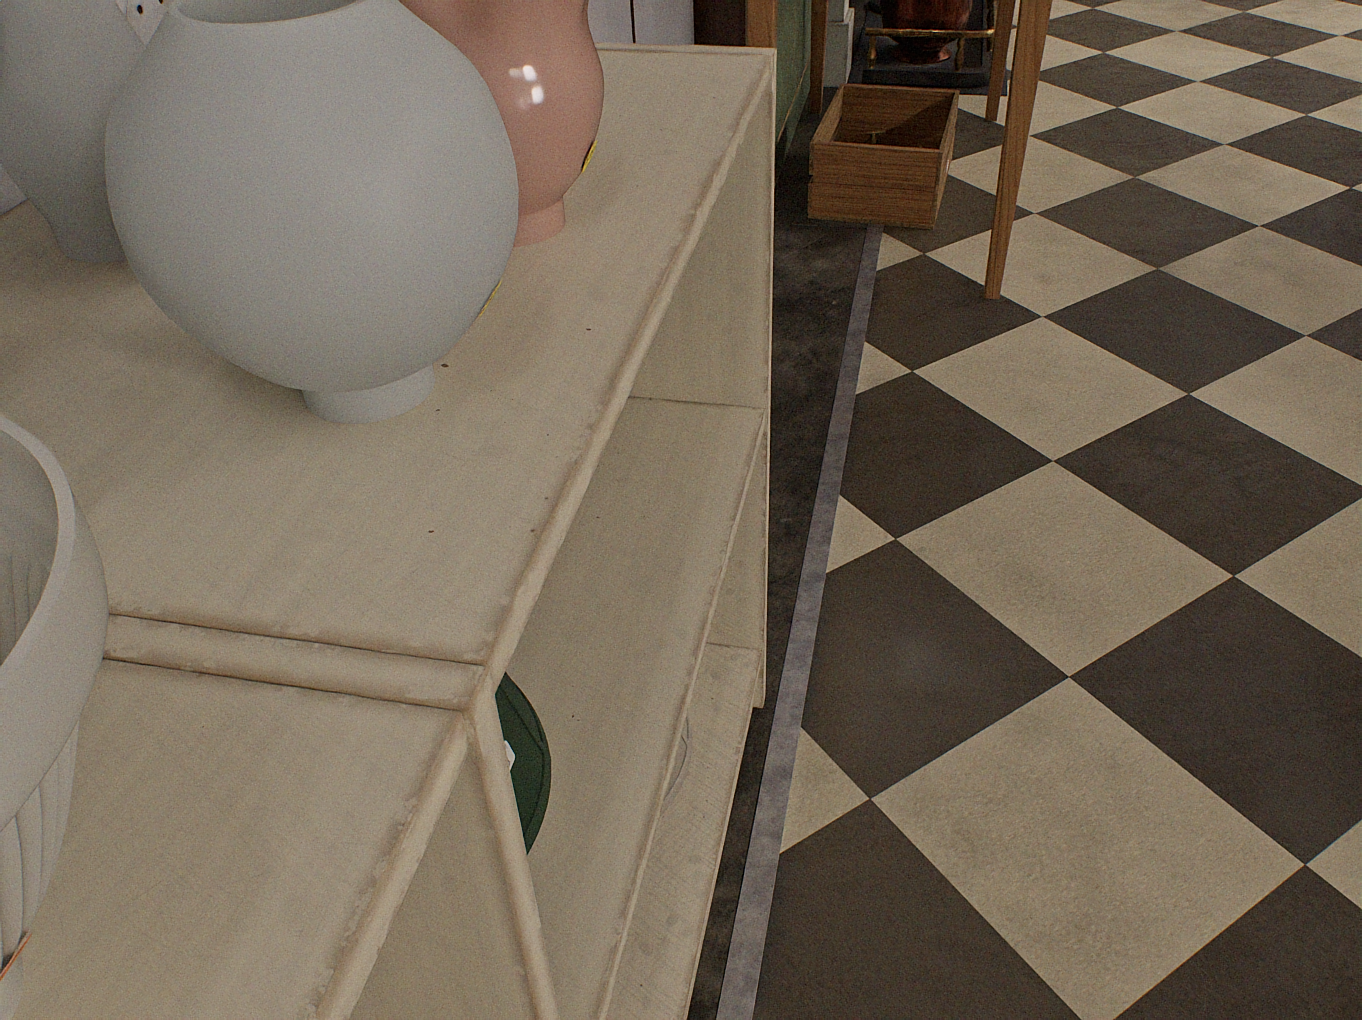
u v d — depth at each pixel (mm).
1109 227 2259
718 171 689
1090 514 1563
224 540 422
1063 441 1698
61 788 238
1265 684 1312
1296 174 2431
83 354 534
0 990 275
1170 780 1211
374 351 421
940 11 2930
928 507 1586
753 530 1144
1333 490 1587
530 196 580
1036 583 1458
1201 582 1449
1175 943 1066
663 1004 933
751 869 1142
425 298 411
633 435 1020
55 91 553
